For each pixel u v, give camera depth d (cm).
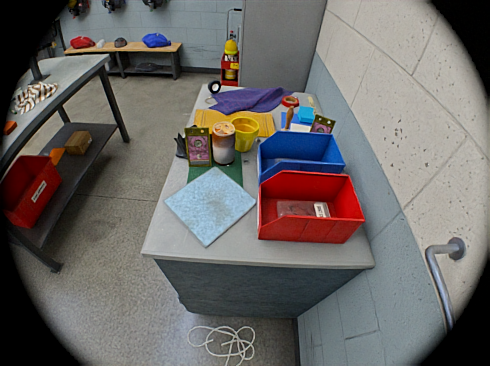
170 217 59.9
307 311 104.2
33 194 124.8
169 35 299.9
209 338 116.6
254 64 128.6
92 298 122.6
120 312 120.0
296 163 61.0
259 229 54.9
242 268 60.0
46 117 115.2
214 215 60.8
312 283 69.4
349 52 78.6
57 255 136.8
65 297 119.8
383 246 53.6
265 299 86.4
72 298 120.3
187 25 290.3
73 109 255.3
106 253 143.0
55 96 116.6
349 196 57.3
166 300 128.0
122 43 283.3
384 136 56.6
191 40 305.7
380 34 58.2
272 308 99.8
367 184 63.6
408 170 46.9
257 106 102.2
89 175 187.1
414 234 43.5
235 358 110.9
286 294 79.9
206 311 111.0
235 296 83.8
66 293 121.6
